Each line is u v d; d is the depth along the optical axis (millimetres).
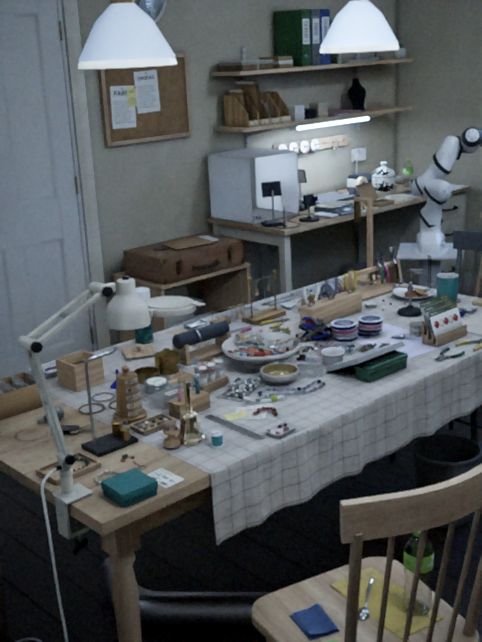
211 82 4967
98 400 2517
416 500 1615
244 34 5063
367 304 3258
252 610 2055
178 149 4899
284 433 2242
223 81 5024
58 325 1864
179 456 2163
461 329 2893
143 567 3058
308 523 3285
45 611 2847
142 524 2070
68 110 4398
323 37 5159
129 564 2060
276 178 5143
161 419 2363
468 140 4620
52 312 4568
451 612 2012
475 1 5470
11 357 4452
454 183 5890
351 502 1594
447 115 5807
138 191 4771
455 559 3018
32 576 3037
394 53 5697
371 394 2480
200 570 3024
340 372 2654
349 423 2385
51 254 4499
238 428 2300
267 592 2714
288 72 5350
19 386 2527
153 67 4669
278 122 5060
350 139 5704
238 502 2149
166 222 4938
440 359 2701
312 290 3519
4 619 2750
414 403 2588
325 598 2083
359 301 3209
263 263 5512
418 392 2587
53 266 4521
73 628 2755
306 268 5787
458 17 5581
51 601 2895
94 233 4609
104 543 2055
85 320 4699
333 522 3284
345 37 2737
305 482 2289
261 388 2561
